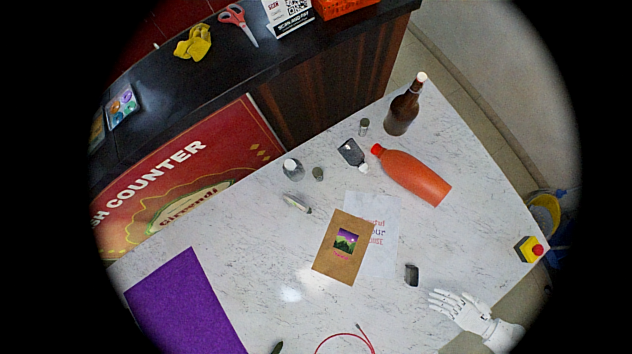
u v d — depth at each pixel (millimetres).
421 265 684
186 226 723
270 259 696
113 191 570
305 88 734
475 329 505
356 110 1129
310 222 722
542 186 1508
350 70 788
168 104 513
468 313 519
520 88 1297
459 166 761
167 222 966
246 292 671
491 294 654
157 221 899
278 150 1009
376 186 748
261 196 745
